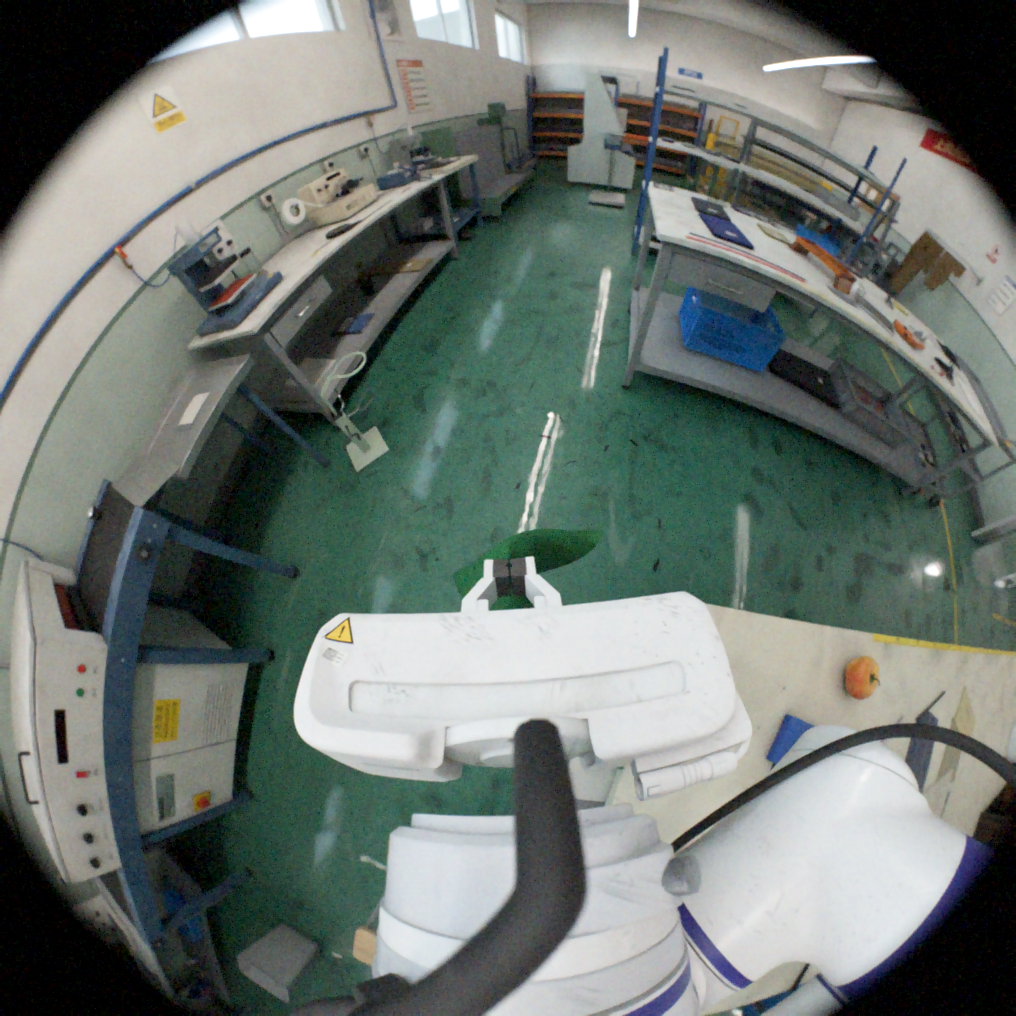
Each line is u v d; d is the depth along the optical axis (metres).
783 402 1.200
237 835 0.819
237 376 0.792
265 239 1.044
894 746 0.215
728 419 1.406
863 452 1.100
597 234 2.180
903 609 0.947
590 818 0.061
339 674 0.117
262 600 1.270
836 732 0.093
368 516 1.367
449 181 1.958
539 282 1.880
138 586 0.517
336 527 1.363
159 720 0.548
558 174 3.211
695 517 1.253
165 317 0.737
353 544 1.328
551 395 1.508
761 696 0.304
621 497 1.308
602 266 1.941
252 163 0.639
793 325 1.693
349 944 0.593
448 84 1.266
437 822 0.063
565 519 1.294
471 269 2.016
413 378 1.625
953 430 0.767
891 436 1.028
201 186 0.496
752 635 0.333
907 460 1.036
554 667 0.119
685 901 0.068
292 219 0.893
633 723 0.096
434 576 1.257
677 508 1.273
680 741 0.089
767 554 1.168
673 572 1.188
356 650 0.128
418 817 0.069
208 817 0.618
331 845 0.857
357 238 1.096
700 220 0.762
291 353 1.581
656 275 0.864
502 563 0.184
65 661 0.242
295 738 1.046
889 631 0.931
